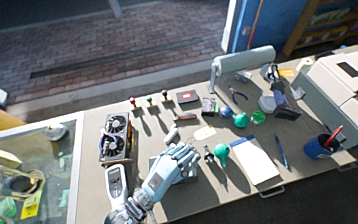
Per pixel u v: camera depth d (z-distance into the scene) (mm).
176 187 584
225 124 710
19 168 1213
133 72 2266
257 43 2105
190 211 541
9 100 2108
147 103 773
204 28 2758
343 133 610
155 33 2755
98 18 3135
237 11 1754
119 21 3034
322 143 617
